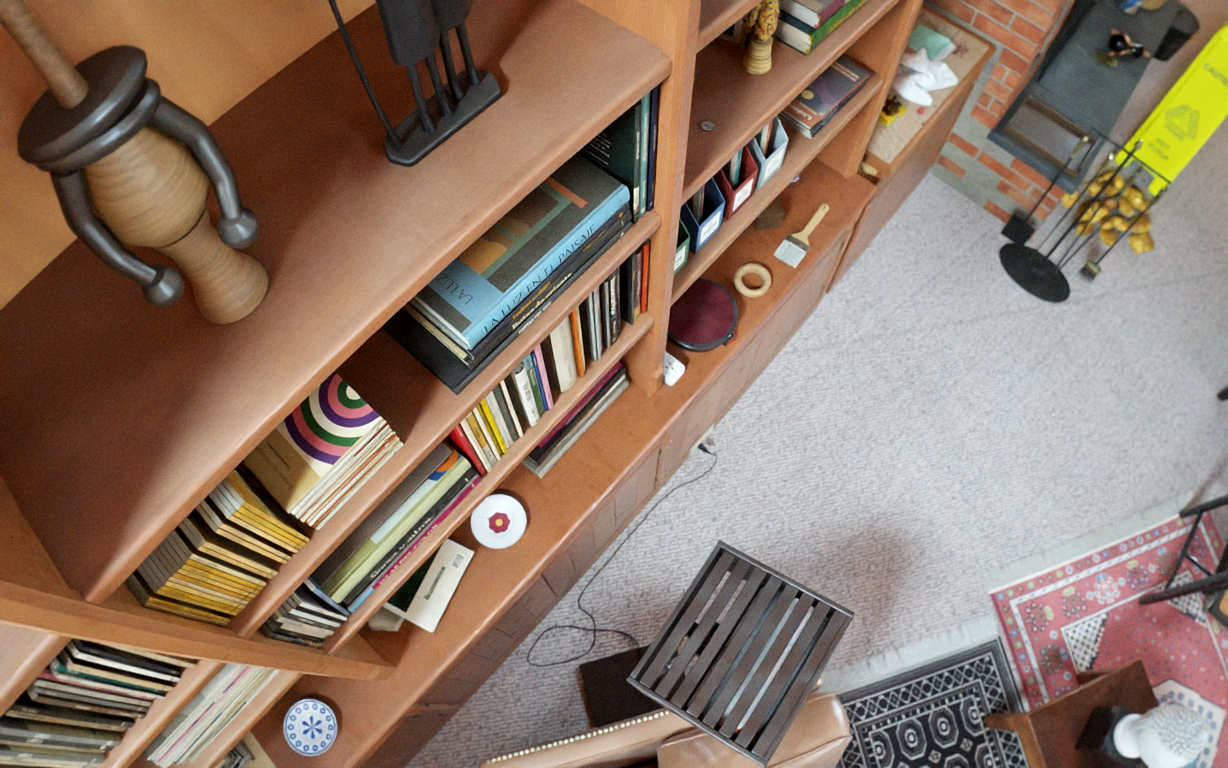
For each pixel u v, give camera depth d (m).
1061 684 2.238
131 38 0.699
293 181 0.815
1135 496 2.510
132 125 0.502
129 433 0.688
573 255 1.082
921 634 2.336
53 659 0.673
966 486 2.545
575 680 2.297
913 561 2.440
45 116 0.473
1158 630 2.294
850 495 2.541
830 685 2.274
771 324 2.254
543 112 0.850
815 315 2.832
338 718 1.548
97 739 0.803
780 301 1.992
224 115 0.864
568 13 0.924
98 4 0.643
